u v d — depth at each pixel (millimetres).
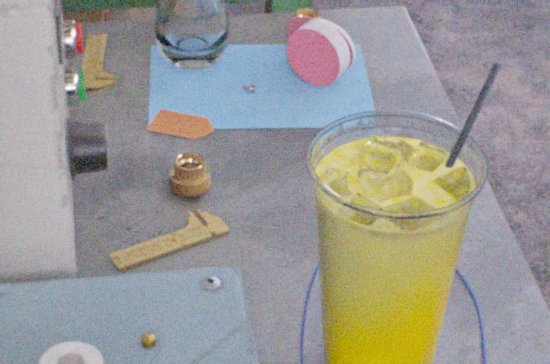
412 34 1116
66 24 945
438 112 1018
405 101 1030
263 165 954
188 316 735
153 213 904
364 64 1072
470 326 819
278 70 1061
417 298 702
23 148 763
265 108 1014
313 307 830
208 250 873
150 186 929
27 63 730
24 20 713
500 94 2534
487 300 840
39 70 734
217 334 723
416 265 684
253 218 903
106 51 1079
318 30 1014
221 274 765
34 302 740
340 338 735
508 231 899
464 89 2546
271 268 860
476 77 2583
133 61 1067
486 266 867
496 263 870
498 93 2537
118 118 999
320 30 1014
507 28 2746
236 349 714
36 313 733
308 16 1101
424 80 1056
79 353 603
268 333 809
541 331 817
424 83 1052
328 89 1039
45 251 812
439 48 2671
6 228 796
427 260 684
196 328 727
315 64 1031
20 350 709
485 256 876
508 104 2506
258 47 1090
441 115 1015
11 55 725
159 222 896
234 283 759
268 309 827
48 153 768
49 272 823
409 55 1087
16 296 744
